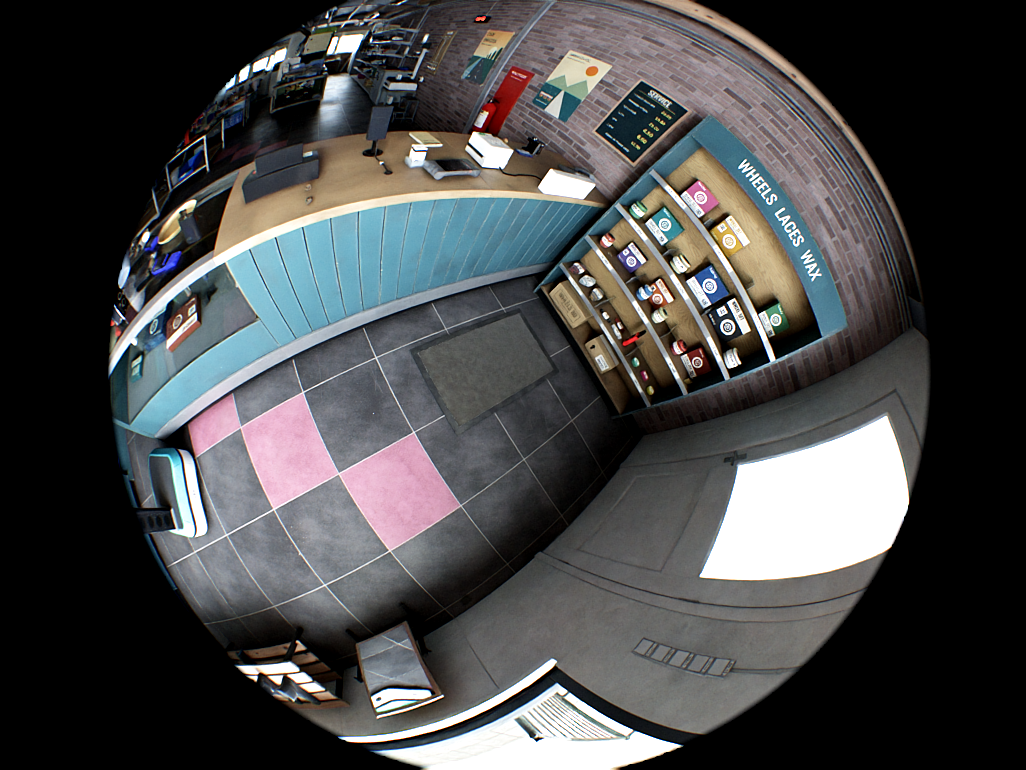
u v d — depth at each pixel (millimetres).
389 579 920
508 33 827
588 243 1651
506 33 834
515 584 1132
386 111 490
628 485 1572
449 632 834
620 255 1565
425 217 860
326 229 595
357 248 778
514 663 537
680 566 685
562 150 1497
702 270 1178
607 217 1367
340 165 568
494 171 944
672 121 819
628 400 2034
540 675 437
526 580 1132
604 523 1331
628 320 1824
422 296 1413
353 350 1281
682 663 237
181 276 186
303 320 885
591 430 1889
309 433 1013
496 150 840
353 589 792
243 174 326
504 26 752
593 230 1471
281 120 1251
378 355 1349
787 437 786
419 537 1102
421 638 660
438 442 1353
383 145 701
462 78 1542
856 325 464
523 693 368
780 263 810
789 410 911
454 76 1574
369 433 1186
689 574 614
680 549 774
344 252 747
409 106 2339
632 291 1492
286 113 1315
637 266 1516
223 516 508
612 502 1493
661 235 1282
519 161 1112
